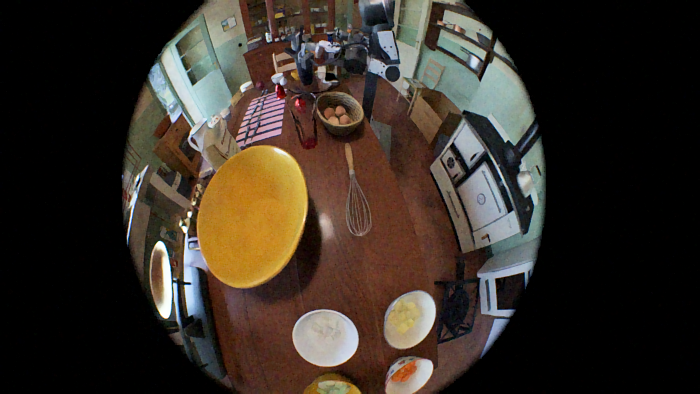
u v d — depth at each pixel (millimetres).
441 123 1197
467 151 721
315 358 157
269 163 336
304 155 460
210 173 417
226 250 254
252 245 312
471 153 684
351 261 311
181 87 1127
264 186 366
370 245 327
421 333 166
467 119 635
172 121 885
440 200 1178
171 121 828
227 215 308
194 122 1879
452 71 1025
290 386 132
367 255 316
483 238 576
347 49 341
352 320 243
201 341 125
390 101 1993
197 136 359
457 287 687
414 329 188
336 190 398
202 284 228
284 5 967
